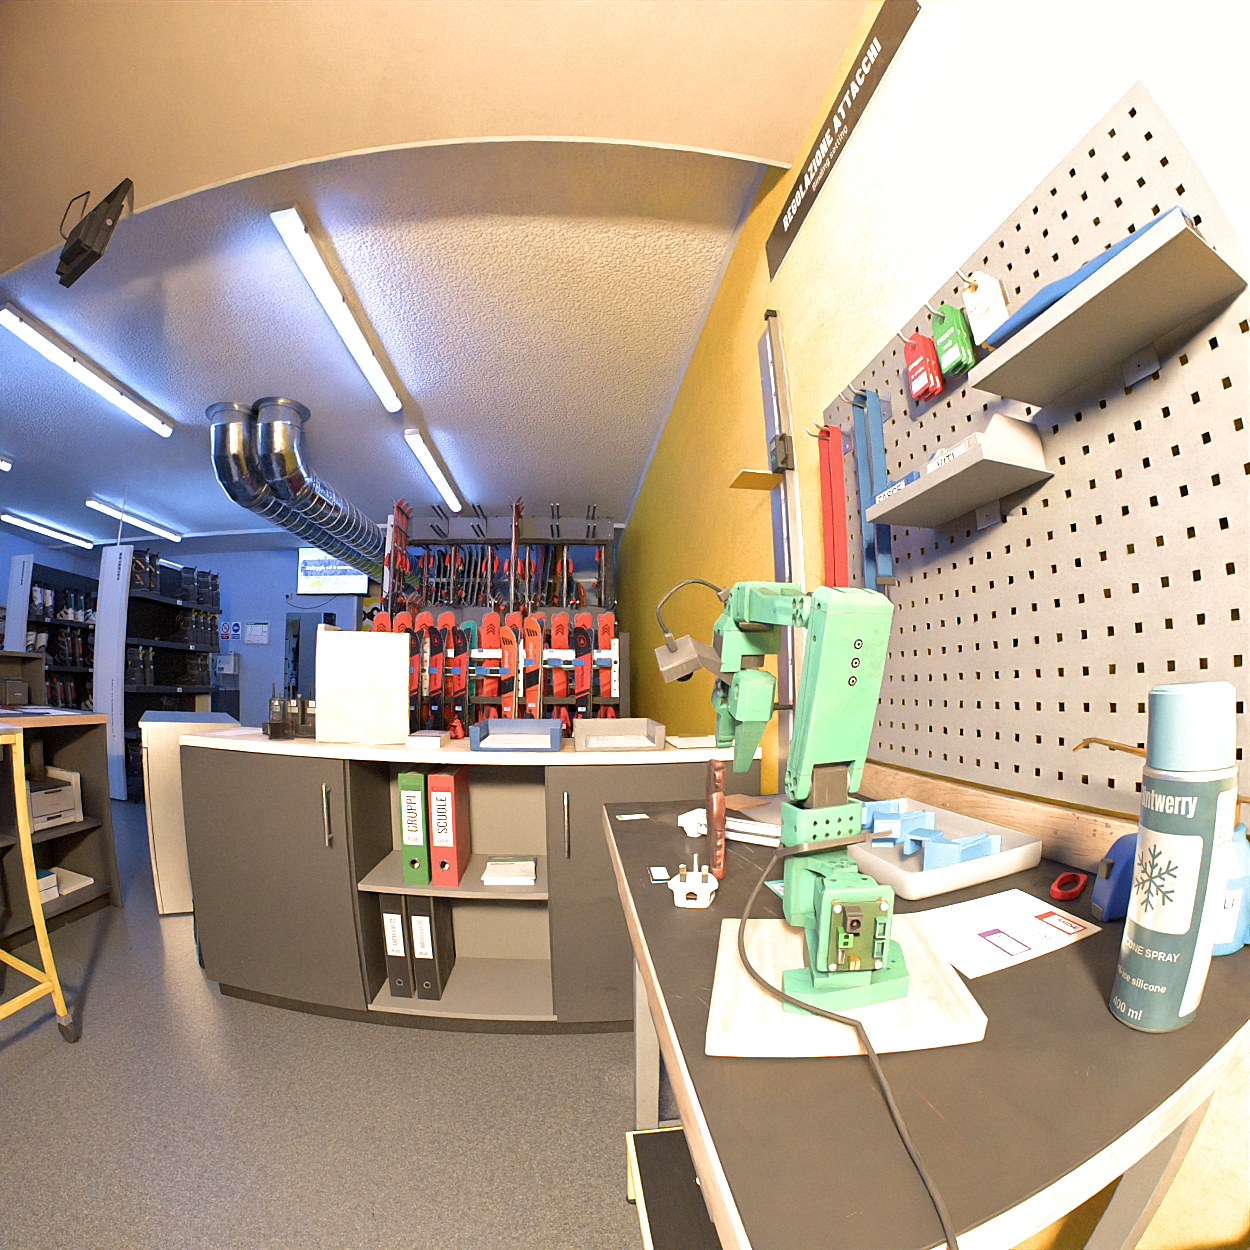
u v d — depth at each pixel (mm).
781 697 1402
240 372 2312
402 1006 1342
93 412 2268
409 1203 694
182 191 946
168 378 2186
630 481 4382
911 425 792
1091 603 457
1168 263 236
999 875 465
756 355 1562
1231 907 205
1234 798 174
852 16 673
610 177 1453
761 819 826
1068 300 335
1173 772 201
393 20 672
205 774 1313
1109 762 421
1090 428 438
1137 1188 186
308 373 2457
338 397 2755
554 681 3156
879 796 887
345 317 1965
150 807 1727
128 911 1605
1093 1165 113
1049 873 449
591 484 4441
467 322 2225
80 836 1606
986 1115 169
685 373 2598
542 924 1759
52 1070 611
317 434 3181
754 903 499
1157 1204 166
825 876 345
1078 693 473
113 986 1084
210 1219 472
